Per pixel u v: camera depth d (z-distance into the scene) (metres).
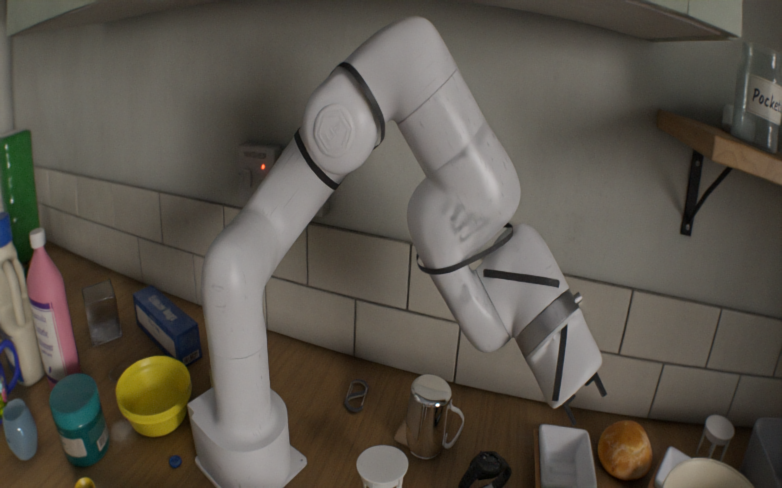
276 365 0.806
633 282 0.667
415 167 0.731
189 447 0.602
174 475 0.550
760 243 0.570
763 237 0.566
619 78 0.598
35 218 0.906
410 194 0.745
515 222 0.705
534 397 0.761
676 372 0.667
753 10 0.484
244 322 0.494
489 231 0.443
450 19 0.654
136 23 0.824
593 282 0.682
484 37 0.647
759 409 0.622
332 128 0.418
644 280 0.660
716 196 0.585
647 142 0.607
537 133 0.660
